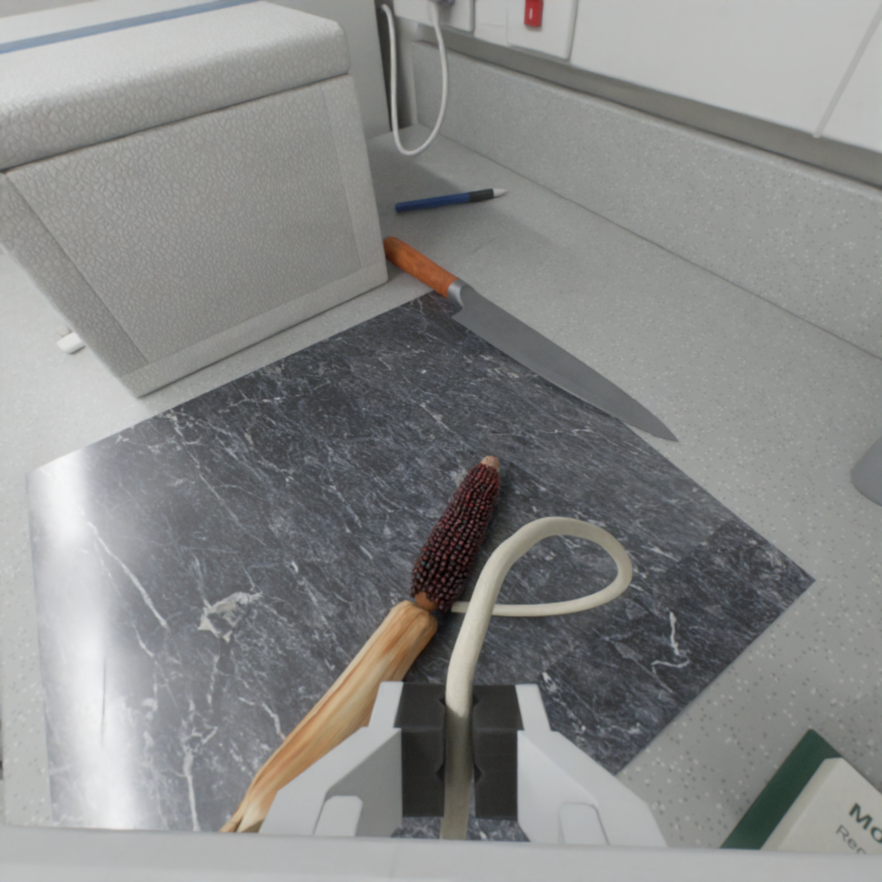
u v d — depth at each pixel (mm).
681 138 396
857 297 343
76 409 373
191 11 357
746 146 368
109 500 315
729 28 314
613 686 227
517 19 441
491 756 87
